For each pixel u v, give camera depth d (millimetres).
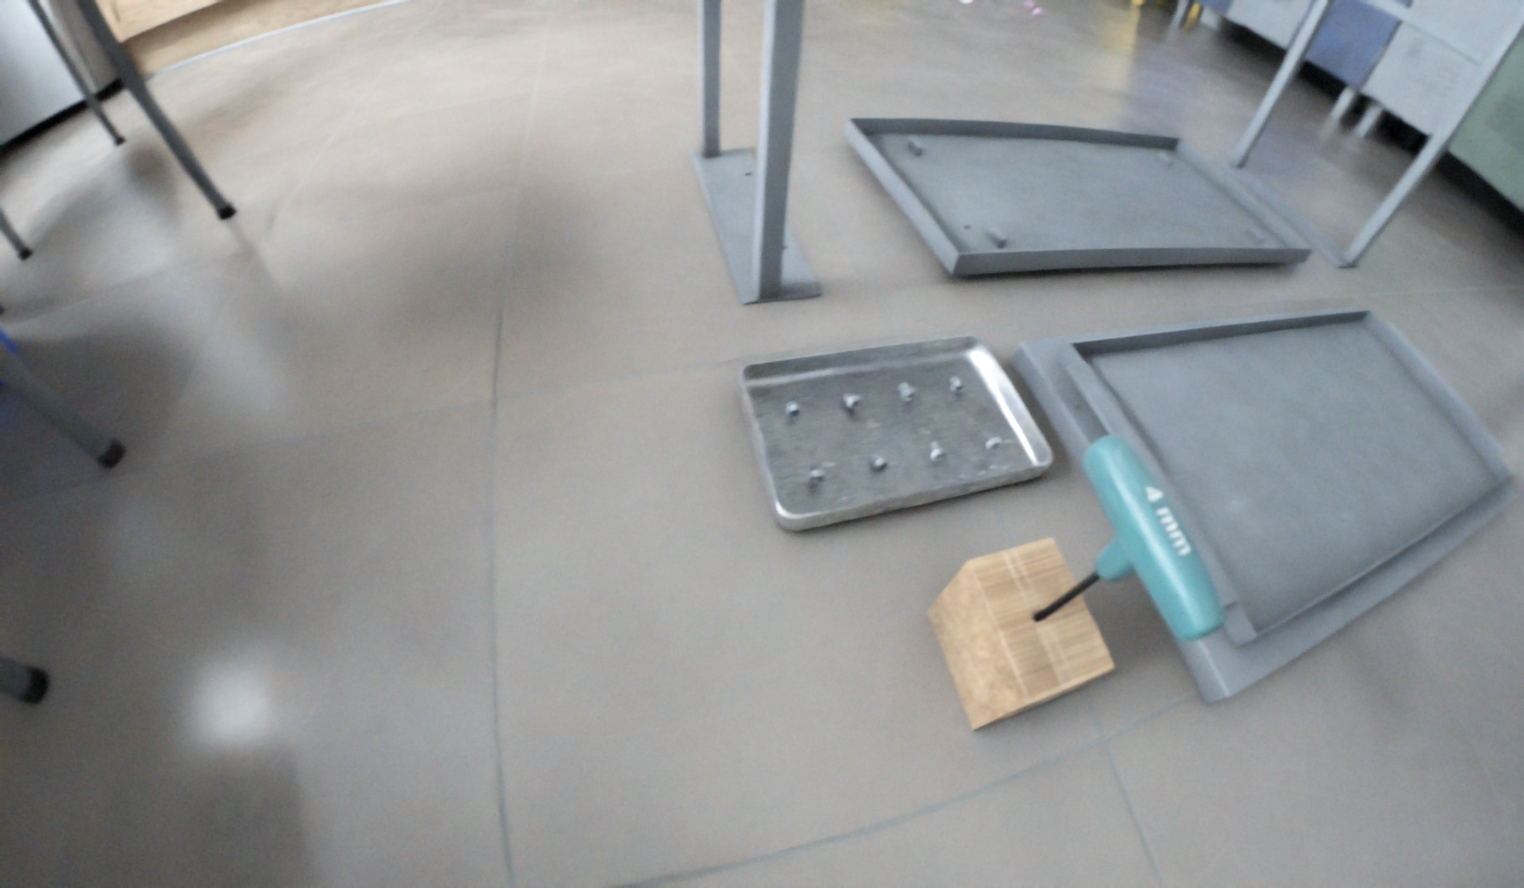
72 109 1082
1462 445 419
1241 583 321
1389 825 240
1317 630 302
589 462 382
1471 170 1138
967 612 281
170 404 390
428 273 499
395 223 552
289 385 409
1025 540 363
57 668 246
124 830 203
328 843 228
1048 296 522
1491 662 301
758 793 268
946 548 358
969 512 374
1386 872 223
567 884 234
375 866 225
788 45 314
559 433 395
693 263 515
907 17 1157
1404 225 829
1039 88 918
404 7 1238
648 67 841
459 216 558
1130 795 267
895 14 1166
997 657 256
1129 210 626
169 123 458
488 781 260
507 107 739
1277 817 252
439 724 274
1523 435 477
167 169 684
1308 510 359
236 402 396
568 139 669
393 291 482
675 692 297
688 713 291
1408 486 380
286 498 347
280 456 367
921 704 299
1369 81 1114
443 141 674
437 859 233
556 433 395
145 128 831
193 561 310
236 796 231
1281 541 342
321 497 350
